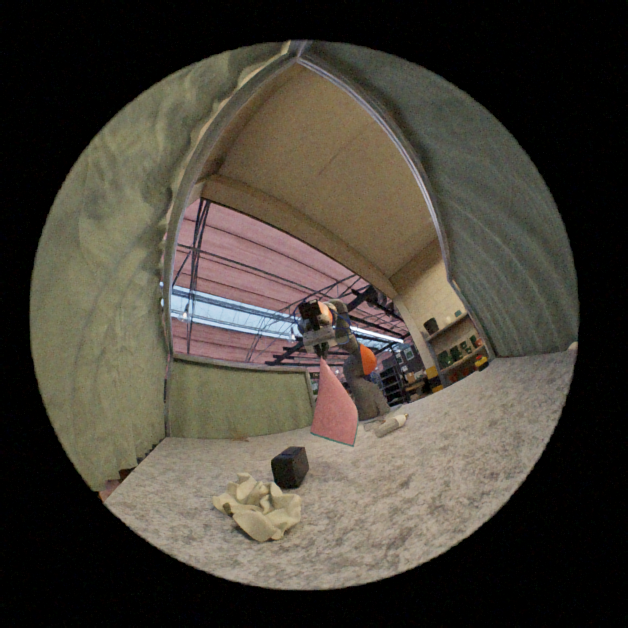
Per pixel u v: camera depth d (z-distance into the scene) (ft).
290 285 17.406
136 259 0.614
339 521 0.225
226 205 3.951
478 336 5.129
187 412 2.404
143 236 0.623
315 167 4.481
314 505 0.376
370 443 1.184
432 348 7.409
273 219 4.816
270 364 16.733
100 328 0.330
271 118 2.414
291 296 20.198
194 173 0.618
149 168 0.265
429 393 7.504
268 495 0.404
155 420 1.255
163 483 0.296
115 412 0.373
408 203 5.940
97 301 0.304
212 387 3.149
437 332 6.501
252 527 0.166
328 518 0.258
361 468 0.700
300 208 6.015
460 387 1.455
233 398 3.345
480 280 1.206
